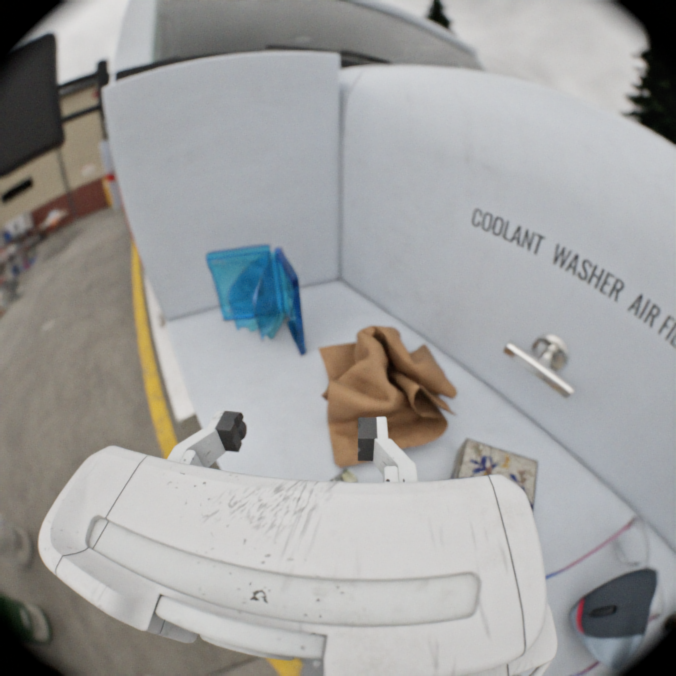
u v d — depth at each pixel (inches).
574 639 3.87
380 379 10.55
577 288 8.10
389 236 15.42
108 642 17.25
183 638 2.15
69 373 63.21
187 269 16.37
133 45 10.06
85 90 165.26
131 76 8.02
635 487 7.14
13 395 53.25
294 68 10.75
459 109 8.64
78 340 74.92
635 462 7.15
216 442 5.31
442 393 11.87
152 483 3.57
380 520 3.23
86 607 20.82
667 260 4.66
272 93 11.43
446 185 10.97
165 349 48.53
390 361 12.77
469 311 13.10
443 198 11.44
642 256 5.45
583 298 8.02
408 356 11.40
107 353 70.40
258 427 12.19
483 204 9.99
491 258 10.87
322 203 17.19
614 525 7.05
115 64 9.70
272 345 16.24
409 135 11.09
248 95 11.05
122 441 49.60
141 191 12.05
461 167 9.91
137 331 78.25
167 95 9.22
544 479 9.67
